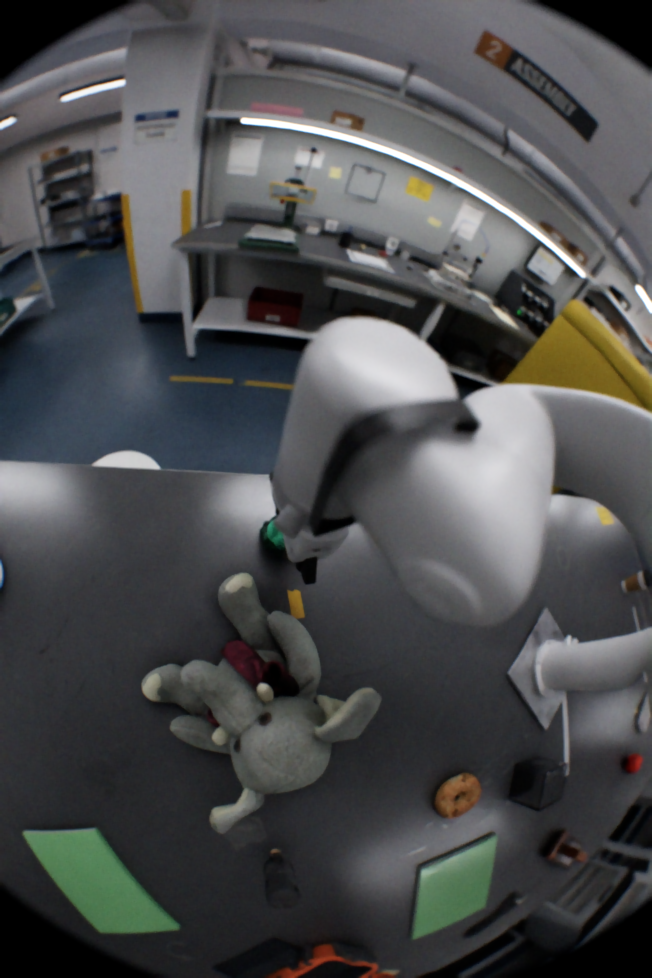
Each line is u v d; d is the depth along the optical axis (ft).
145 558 1.137
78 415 4.159
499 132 5.099
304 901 0.390
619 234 3.638
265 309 5.682
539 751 1.016
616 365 2.962
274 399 5.616
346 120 2.452
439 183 3.894
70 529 1.059
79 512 1.116
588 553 2.019
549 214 3.931
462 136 2.762
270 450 4.962
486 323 7.589
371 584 1.386
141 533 1.186
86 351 4.988
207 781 0.710
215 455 4.612
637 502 0.319
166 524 1.249
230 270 5.785
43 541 0.971
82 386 4.493
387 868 0.563
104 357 5.037
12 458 3.265
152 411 4.691
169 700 0.794
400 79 3.613
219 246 3.477
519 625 1.465
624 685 0.732
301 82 1.831
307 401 0.335
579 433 0.386
